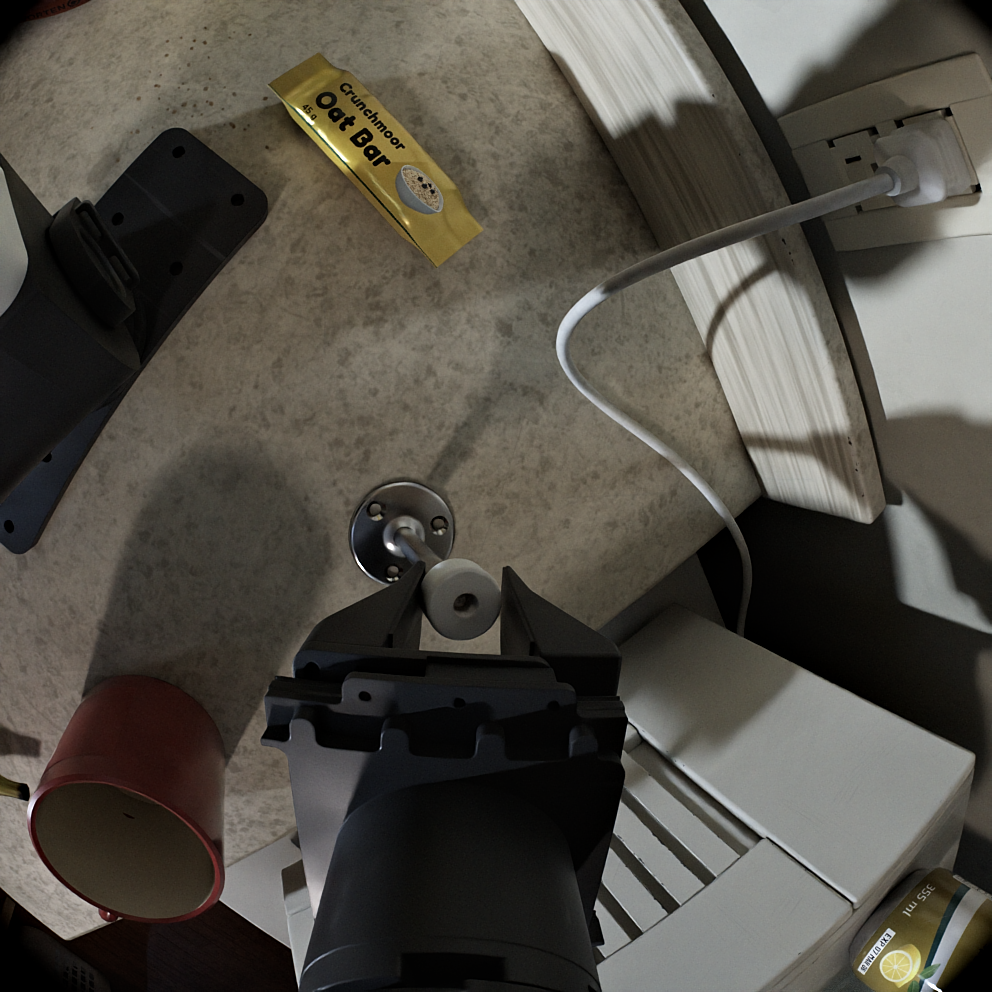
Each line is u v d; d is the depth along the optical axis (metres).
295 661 0.130
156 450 0.234
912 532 0.291
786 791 0.226
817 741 0.240
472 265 0.273
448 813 0.107
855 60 0.162
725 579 0.542
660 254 0.187
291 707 0.120
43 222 0.109
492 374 0.285
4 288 0.078
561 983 0.069
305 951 0.250
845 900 0.161
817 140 0.203
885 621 0.351
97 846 0.189
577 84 0.267
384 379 0.267
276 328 0.246
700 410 0.332
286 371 0.251
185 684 0.252
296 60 0.224
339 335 0.257
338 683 0.129
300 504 0.262
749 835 0.226
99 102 0.192
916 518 0.283
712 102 0.208
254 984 1.221
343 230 0.249
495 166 0.269
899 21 0.131
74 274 0.107
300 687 0.124
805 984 0.165
